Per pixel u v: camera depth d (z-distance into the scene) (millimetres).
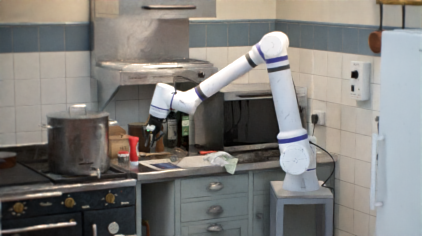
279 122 5254
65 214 5121
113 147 5731
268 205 5766
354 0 5662
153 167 5469
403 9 5229
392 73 4328
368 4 5552
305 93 6096
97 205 5198
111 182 5200
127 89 5987
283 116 5224
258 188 5706
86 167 5223
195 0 5641
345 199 5893
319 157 5845
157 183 5662
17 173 5278
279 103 5218
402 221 4353
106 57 5816
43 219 5067
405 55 4242
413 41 4188
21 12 5609
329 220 5372
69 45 5770
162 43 5973
